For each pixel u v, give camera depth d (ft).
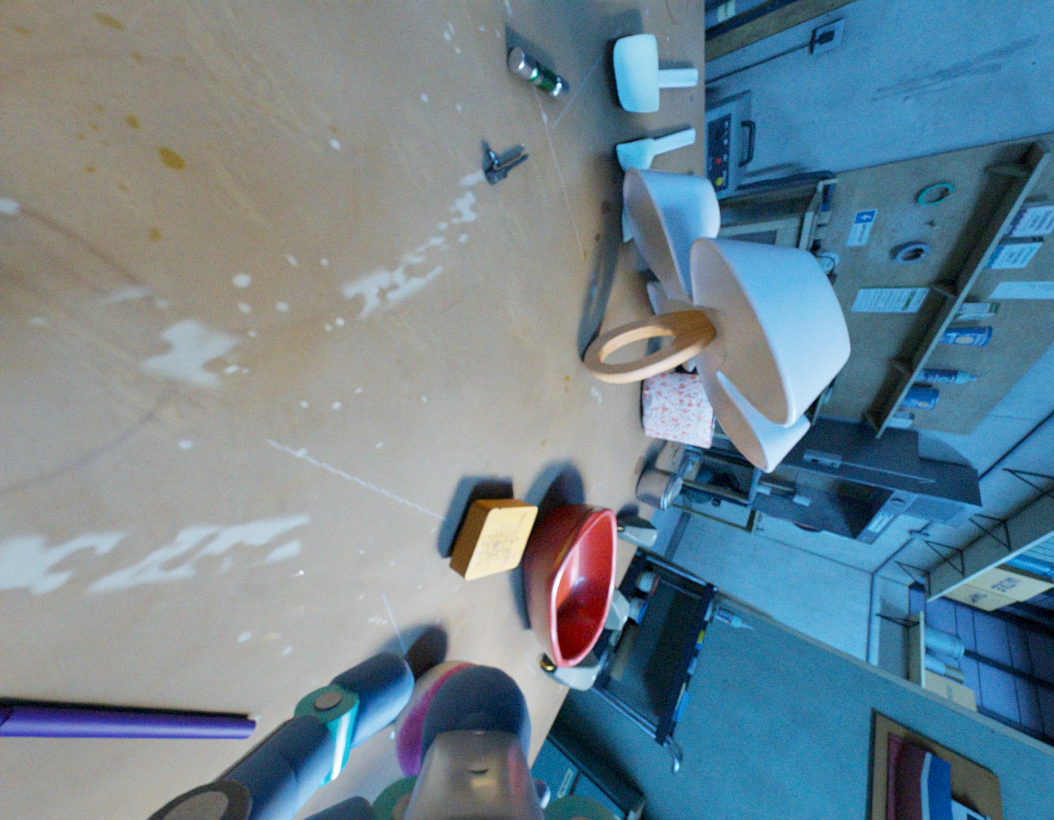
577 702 6.230
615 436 1.579
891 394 7.610
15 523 0.359
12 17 0.301
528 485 1.101
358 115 0.519
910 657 11.234
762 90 5.197
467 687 0.177
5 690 0.377
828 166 5.449
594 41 0.894
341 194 0.524
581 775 4.670
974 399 6.834
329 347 0.557
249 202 0.446
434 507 0.808
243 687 0.566
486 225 0.750
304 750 0.221
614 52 0.892
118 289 0.378
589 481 1.461
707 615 5.709
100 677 0.432
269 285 0.480
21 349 0.340
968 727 4.735
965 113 4.434
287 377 0.520
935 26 4.087
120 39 0.346
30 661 0.386
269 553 0.553
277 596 0.577
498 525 0.872
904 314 6.364
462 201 0.691
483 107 0.682
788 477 10.850
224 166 0.421
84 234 0.354
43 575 0.380
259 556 0.543
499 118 0.717
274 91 0.442
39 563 0.376
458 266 0.717
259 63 0.426
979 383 6.581
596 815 0.187
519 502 0.990
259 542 0.539
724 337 0.963
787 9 4.536
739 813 4.779
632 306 1.422
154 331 0.405
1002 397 6.560
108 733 0.428
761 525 14.859
